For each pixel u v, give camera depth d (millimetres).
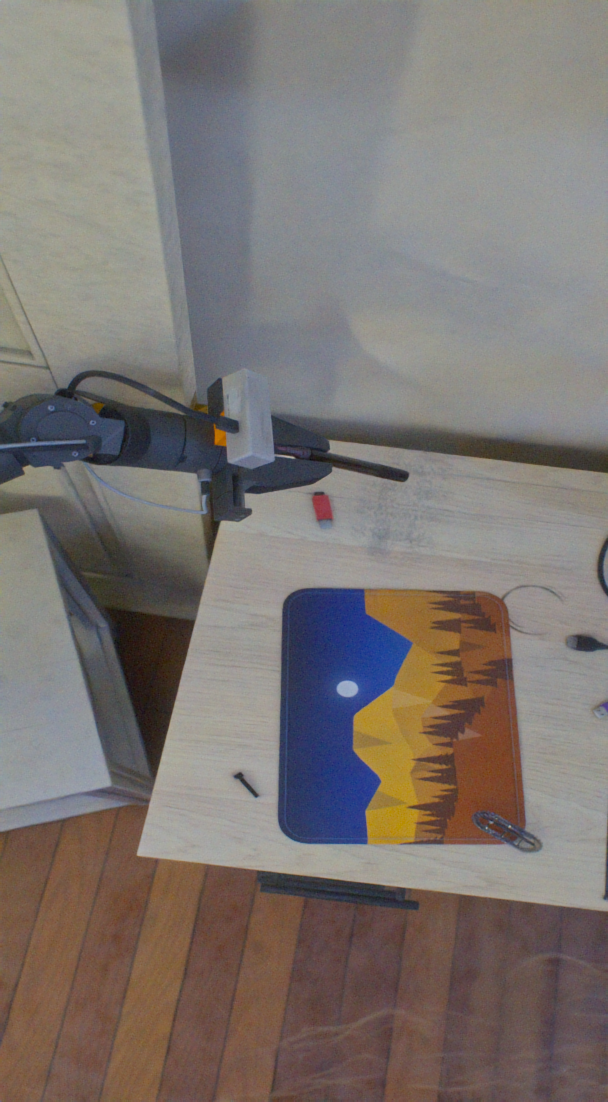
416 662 1032
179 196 829
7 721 1018
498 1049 1530
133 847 1627
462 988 1564
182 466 729
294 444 777
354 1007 1543
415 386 1125
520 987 1569
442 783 980
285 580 1067
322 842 949
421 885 941
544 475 1141
